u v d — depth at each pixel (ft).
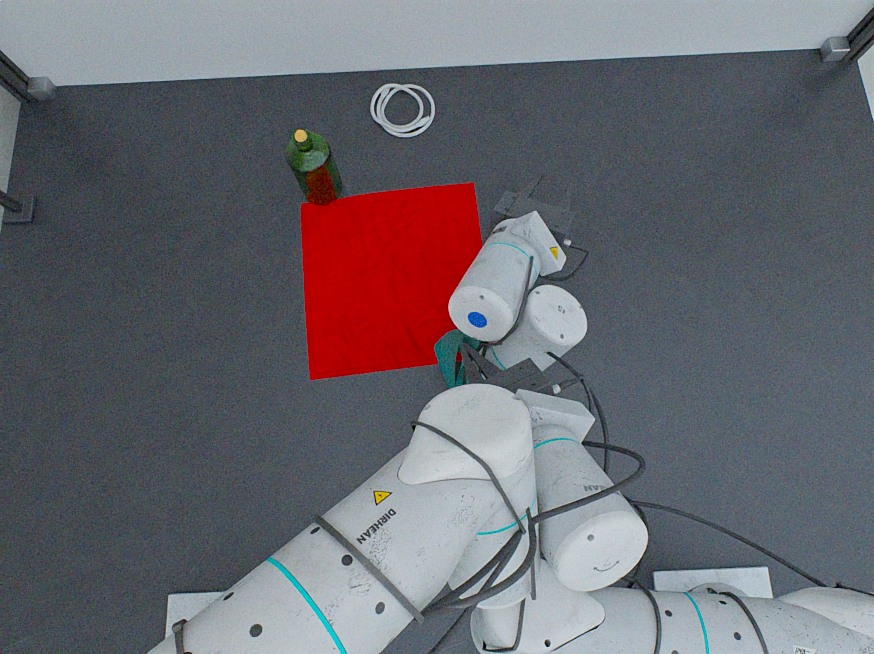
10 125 4.565
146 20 3.758
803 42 4.236
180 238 3.994
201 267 3.937
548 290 2.761
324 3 3.690
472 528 1.478
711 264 3.882
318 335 3.799
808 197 3.994
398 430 3.637
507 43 4.108
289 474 3.580
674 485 3.526
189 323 3.838
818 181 4.024
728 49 4.272
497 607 1.815
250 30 3.881
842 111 4.160
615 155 4.101
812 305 3.799
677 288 3.843
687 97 4.210
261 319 3.836
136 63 4.133
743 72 4.256
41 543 3.501
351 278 3.896
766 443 3.580
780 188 4.015
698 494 3.510
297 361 3.760
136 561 3.466
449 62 4.271
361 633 1.270
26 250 3.990
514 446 1.518
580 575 1.767
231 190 4.081
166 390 3.726
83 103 4.282
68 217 4.048
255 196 4.066
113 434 3.660
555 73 4.280
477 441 1.514
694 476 3.537
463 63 4.288
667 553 3.429
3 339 3.831
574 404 2.214
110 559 3.471
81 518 3.534
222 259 3.949
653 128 4.150
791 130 4.128
